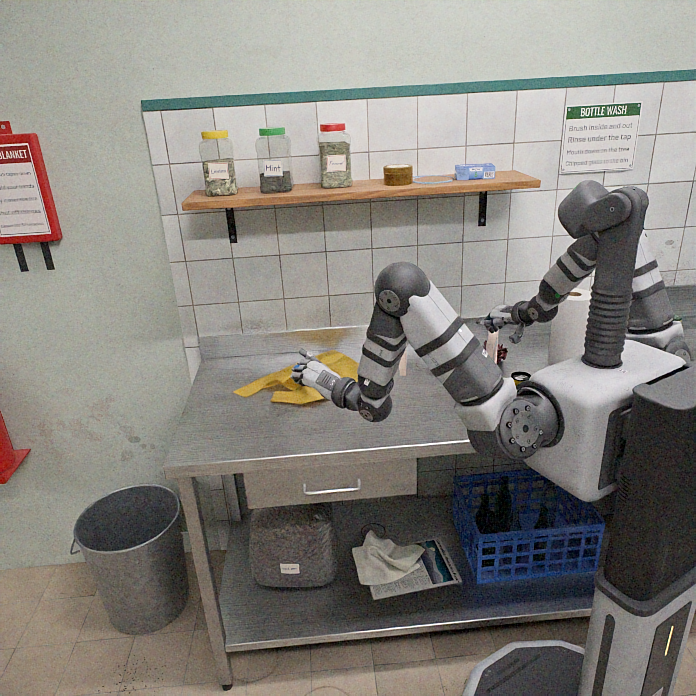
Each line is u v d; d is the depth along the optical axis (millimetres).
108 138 1709
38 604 2149
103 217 1799
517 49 1694
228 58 1648
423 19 1645
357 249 1893
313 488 1499
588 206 946
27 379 1997
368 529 2135
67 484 2180
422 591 1864
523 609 1782
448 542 2055
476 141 1784
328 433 1527
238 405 1686
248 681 1827
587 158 1824
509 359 1870
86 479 2177
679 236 1957
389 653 1892
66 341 1953
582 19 1675
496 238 1912
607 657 1077
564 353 1754
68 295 1890
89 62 1627
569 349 1743
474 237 1906
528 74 1724
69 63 1624
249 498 1497
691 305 2042
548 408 980
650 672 1082
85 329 1940
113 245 1836
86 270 1861
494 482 2090
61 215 1787
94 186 1760
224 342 1970
